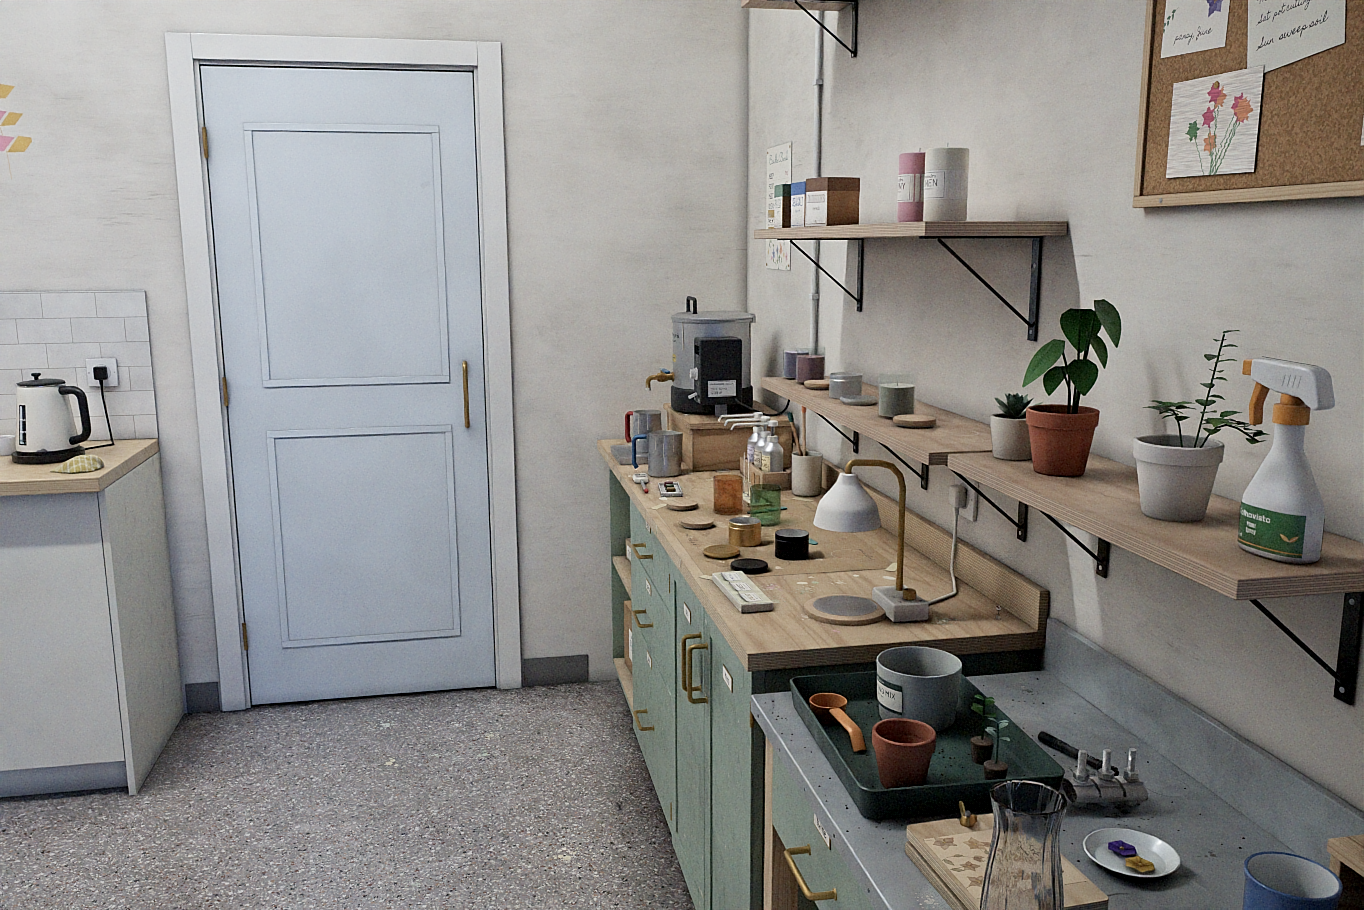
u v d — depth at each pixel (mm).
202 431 3478
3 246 3290
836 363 2871
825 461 2949
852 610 1933
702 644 2132
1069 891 1158
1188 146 1435
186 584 3566
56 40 3219
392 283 3524
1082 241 1715
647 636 2904
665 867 2727
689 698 2145
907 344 2407
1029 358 1890
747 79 3618
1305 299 1267
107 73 3260
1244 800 1378
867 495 1908
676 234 3664
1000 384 1996
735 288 3735
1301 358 1276
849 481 1902
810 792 1458
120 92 3275
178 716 3565
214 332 3432
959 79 2109
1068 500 1398
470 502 3698
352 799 3068
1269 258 1320
